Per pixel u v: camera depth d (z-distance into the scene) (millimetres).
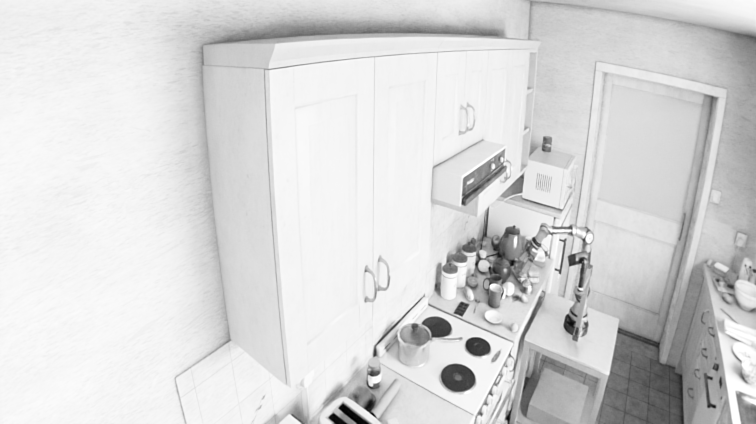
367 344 2007
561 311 2637
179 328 1098
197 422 1187
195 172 1068
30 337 730
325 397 1778
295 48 881
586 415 2602
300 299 1079
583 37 3185
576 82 3316
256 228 1017
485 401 1889
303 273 1084
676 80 2784
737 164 2615
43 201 728
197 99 1032
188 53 980
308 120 993
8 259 673
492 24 2694
